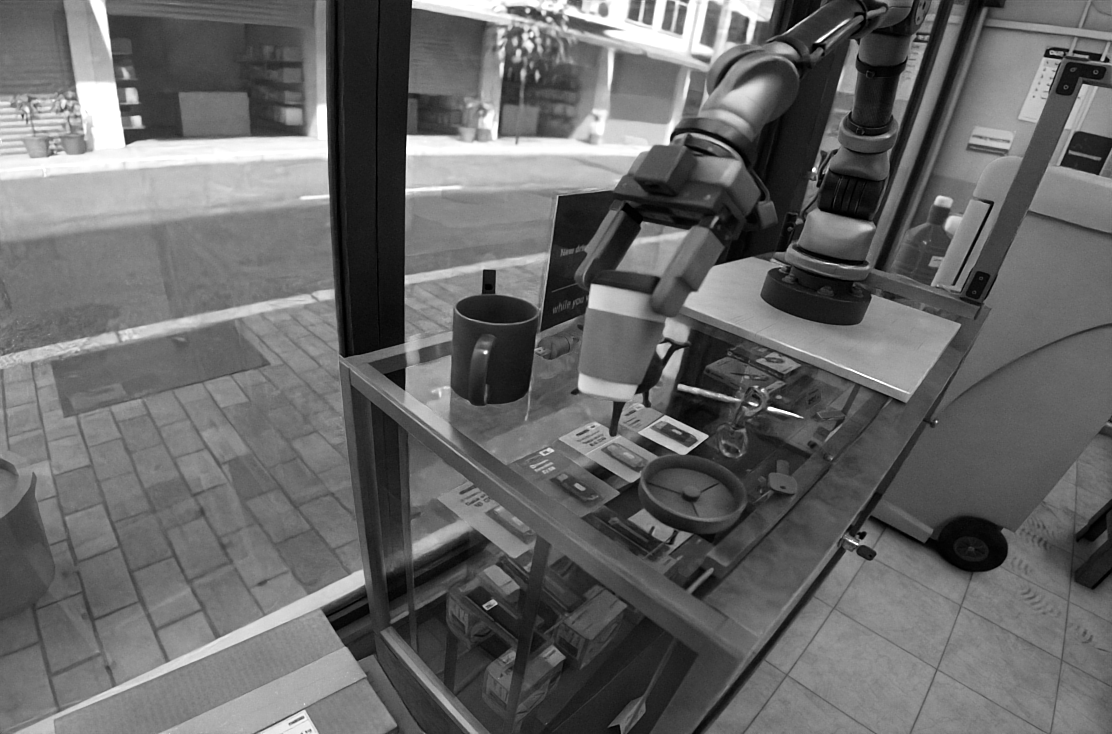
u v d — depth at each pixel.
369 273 0.768
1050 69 2.324
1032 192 0.634
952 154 2.780
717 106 0.402
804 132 1.333
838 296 0.809
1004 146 2.586
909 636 1.322
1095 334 1.192
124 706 0.477
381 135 0.681
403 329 0.859
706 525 0.395
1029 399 1.341
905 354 0.738
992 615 1.393
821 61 1.244
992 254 0.690
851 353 0.718
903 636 1.322
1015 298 1.290
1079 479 2.079
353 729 0.500
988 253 0.693
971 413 1.460
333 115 0.643
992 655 1.266
